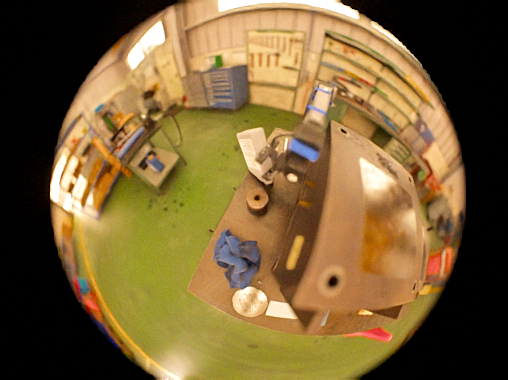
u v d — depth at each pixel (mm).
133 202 1275
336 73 1087
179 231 1143
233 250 383
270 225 489
